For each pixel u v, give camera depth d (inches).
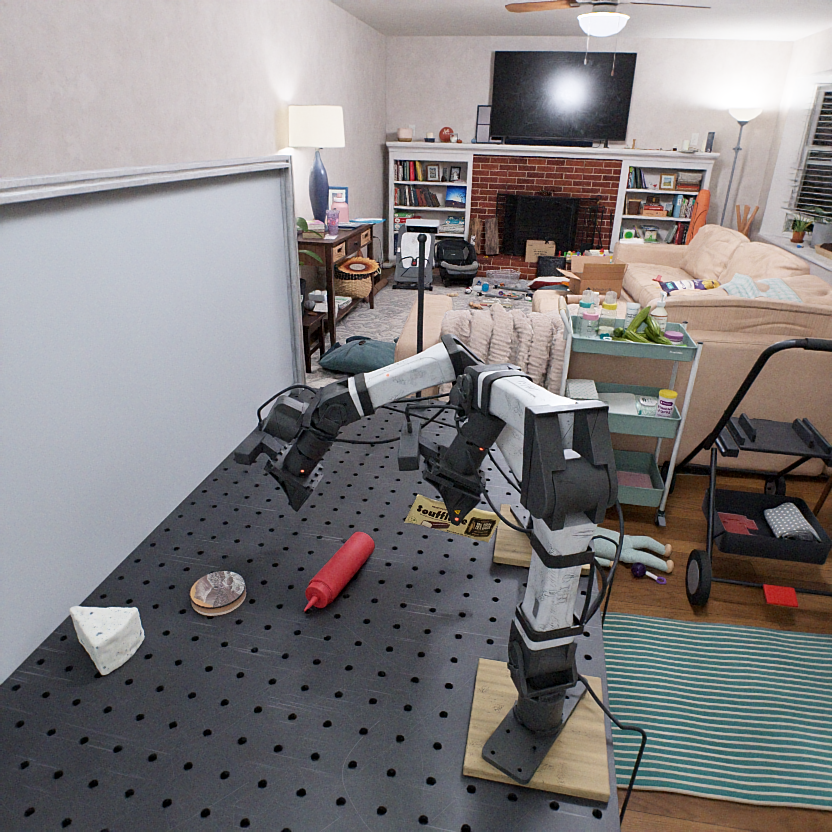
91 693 34.31
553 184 256.99
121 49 99.14
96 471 41.21
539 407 26.35
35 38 81.89
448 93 260.06
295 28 165.46
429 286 238.39
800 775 58.22
